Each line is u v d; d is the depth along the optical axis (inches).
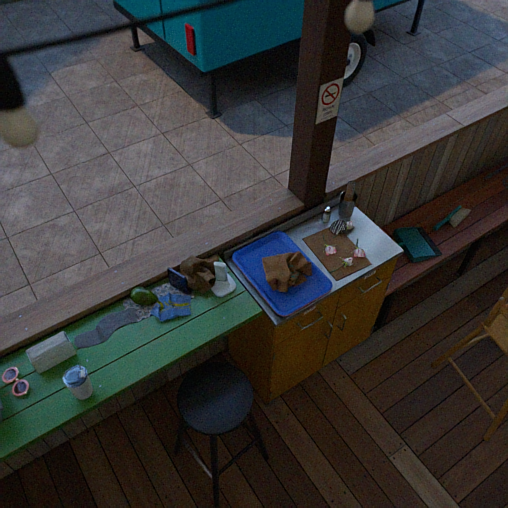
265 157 168.40
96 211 150.24
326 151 91.10
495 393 116.53
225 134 176.01
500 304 94.19
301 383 116.25
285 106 187.77
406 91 196.47
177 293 85.64
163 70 201.91
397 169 111.93
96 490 100.37
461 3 248.42
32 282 132.98
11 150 167.41
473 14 240.95
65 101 186.34
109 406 107.00
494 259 141.96
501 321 101.96
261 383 108.24
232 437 107.83
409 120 184.01
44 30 220.37
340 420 110.83
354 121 182.80
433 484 102.69
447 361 120.86
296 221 98.70
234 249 92.63
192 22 150.08
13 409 72.06
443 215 127.54
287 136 176.10
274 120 182.03
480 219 127.26
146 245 142.18
